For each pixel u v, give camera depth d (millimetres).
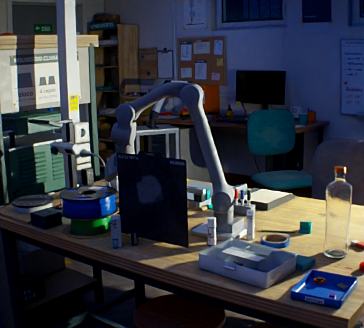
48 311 2734
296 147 4311
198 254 1535
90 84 2554
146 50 5945
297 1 4730
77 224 1721
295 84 4909
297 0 4728
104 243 1643
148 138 5735
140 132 4641
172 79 5817
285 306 1204
